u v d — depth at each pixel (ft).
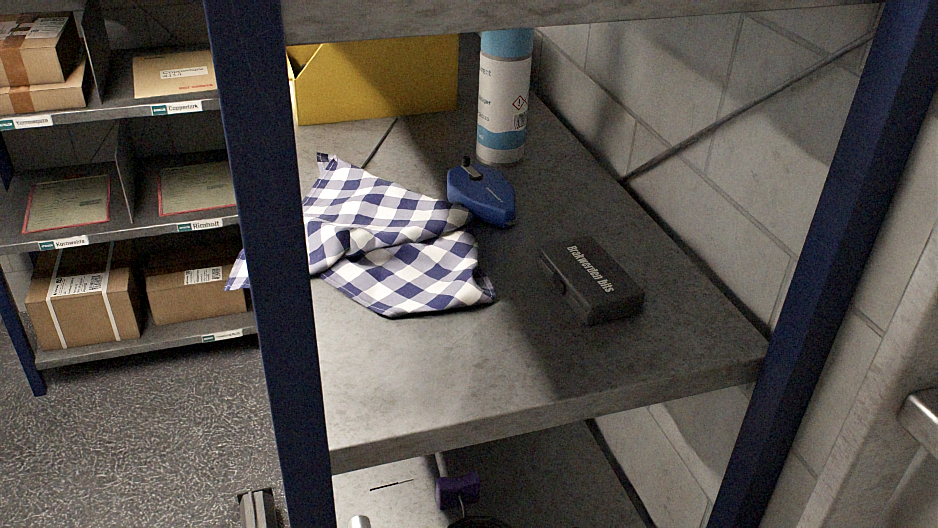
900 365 1.637
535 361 2.312
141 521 6.970
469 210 2.840
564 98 3.779
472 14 1.454
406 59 3.542
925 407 1.666
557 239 2.858
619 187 3.192
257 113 1.311
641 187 3.182
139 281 8.669
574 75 3.631
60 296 7.808
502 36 2.975
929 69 1.723
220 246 8.910
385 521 3.449
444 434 2.109
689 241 2.895
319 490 1.902
